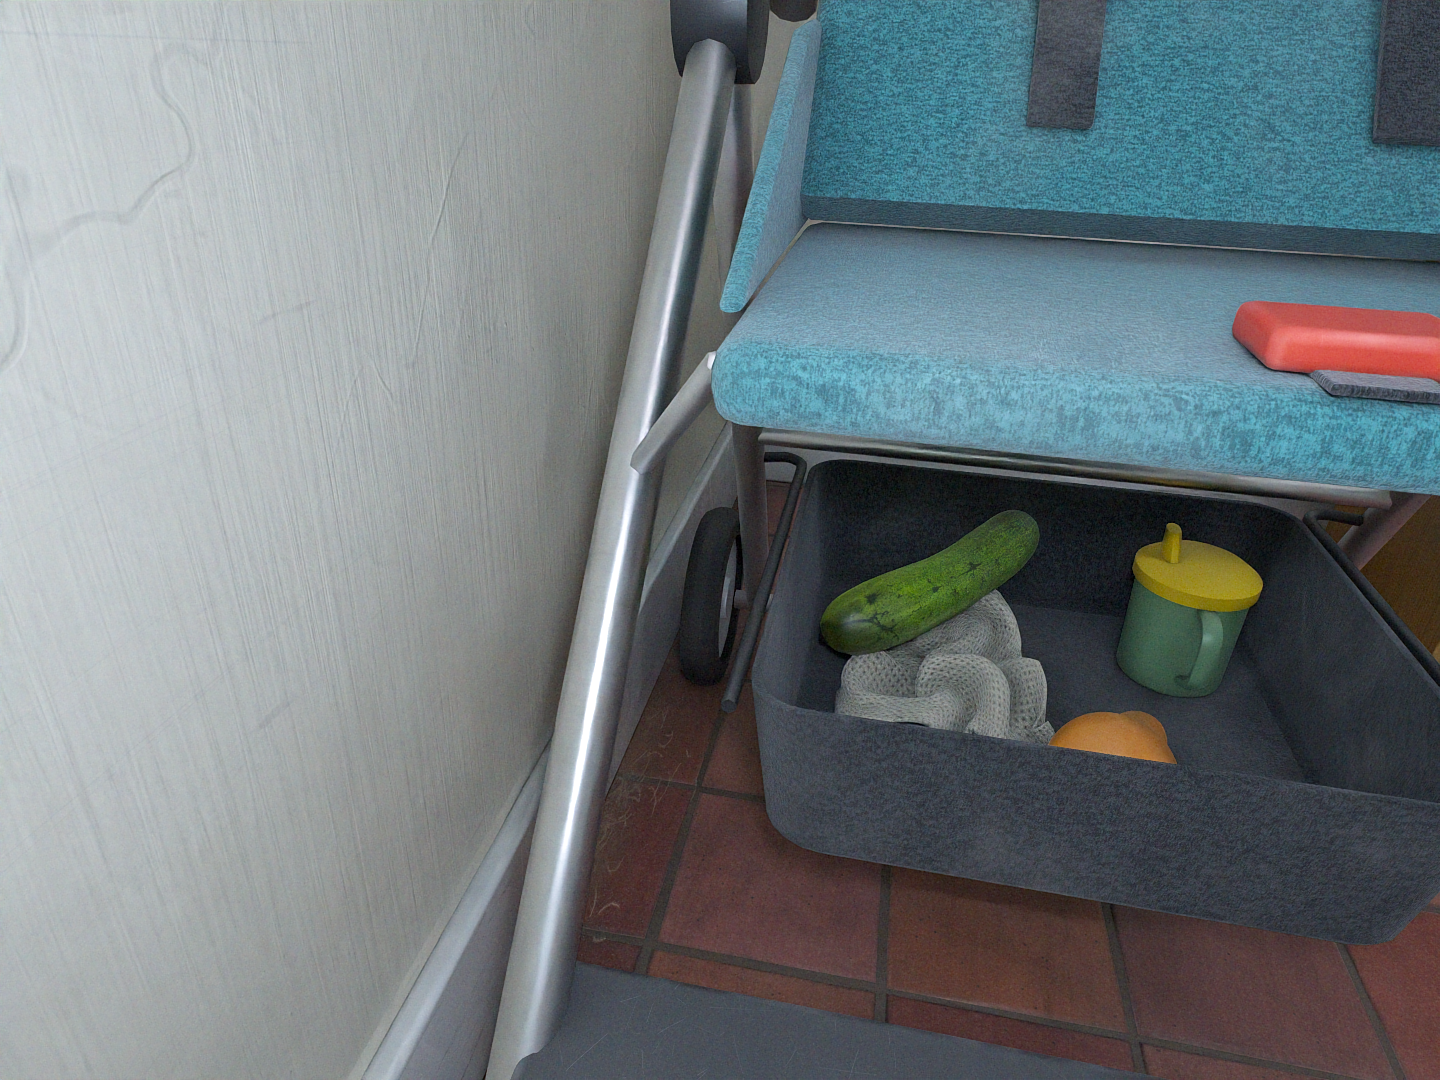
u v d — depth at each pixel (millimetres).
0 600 221
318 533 345
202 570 287
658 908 668
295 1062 373
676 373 375
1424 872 411
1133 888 453
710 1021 322
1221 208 369
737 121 462
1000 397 246
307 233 317
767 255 324
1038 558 706
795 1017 325
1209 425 238
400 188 372
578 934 328
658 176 748
